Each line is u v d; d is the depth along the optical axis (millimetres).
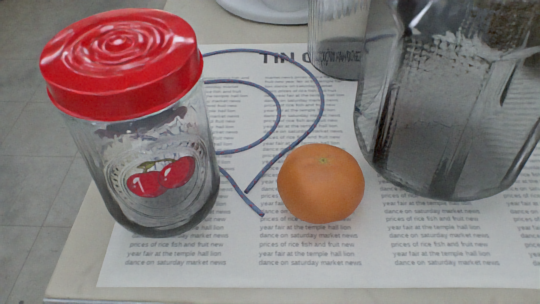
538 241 326
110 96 226
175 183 286
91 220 349
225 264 319
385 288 304
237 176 376
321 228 337
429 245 325
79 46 252
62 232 1414
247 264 318
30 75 1993
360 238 331
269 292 304
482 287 301
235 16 556
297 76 468
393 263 316
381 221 341
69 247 332
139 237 336
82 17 2332
